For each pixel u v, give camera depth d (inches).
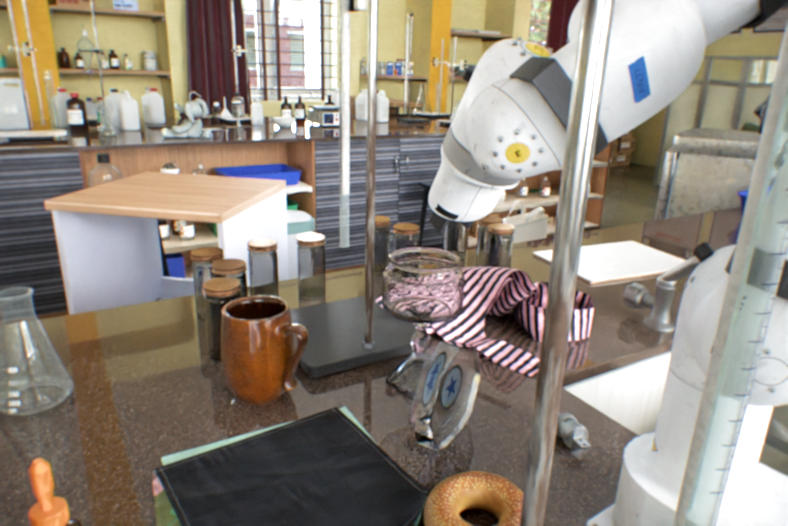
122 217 70.22
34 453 24.96
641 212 227.20
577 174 9.56
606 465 25.27
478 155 17.20
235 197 62.78
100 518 21.56
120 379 30.88
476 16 282.99
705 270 17.39
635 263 51.14
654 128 333.47
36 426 26.78
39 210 110.06
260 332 27.27
